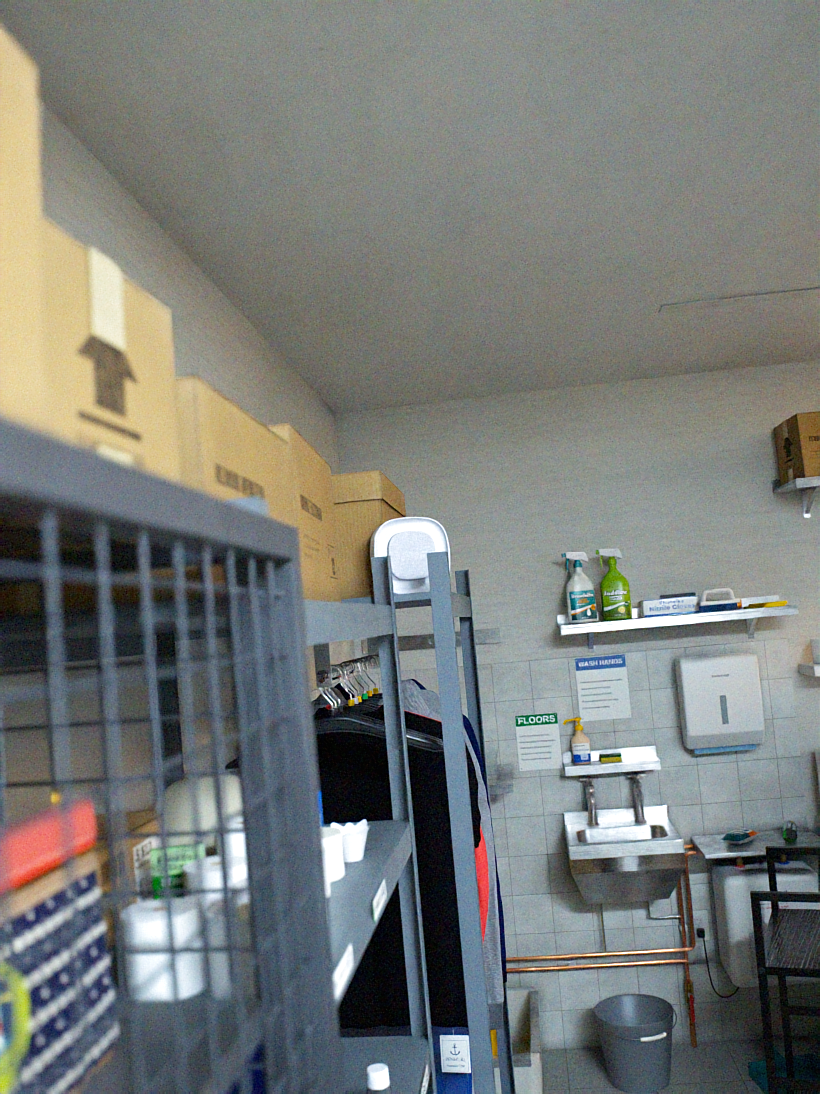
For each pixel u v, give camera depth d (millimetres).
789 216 2220
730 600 3420
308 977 759
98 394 650
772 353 3500
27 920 607
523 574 3733
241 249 2153
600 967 3573
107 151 1665
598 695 3653
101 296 664
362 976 1957
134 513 466
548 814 3643
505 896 3638
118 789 432
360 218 2046
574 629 3445
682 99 1656
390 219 2065
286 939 765
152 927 887
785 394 3662
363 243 2183
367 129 1676
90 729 1461
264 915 769
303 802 770
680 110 1694
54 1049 606
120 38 1351
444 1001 1932
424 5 1341
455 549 3774
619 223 2189
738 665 3472
